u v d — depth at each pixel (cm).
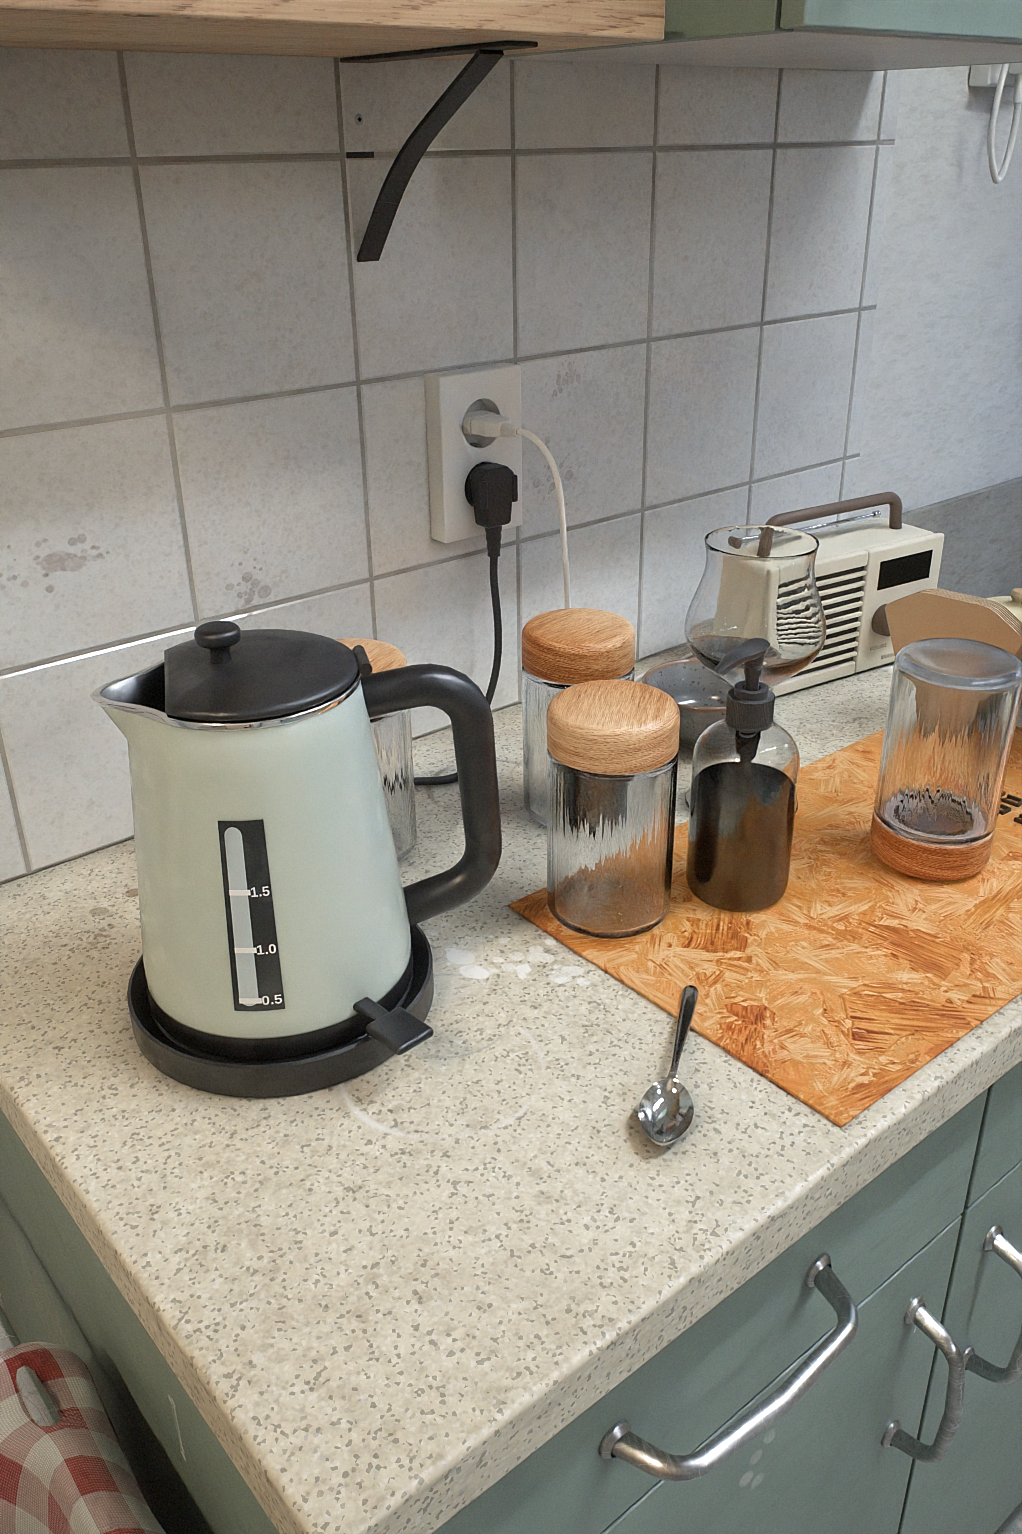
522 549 108.4
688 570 123.6
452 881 74.2
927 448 144.1
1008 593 161.7
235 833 62.7
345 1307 55.4
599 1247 58.2
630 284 106.1
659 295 108.6
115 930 82.3
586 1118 65.9
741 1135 64.6
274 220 84.0
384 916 69.3
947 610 103.5
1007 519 155.0
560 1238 58.7
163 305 81.1
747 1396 70.5
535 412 104.2
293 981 66.2
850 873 86.9
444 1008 74.4
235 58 78.7
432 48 75.9
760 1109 66.3
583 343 105.0
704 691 109.7
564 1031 72.4
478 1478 50.7
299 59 81.3
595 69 96.4
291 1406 51.1
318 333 88.9
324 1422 50.5
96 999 75.7
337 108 84.2
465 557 104.8
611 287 104.8
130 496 84.1
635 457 113.5
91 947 80.6
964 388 144.8
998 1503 116.9
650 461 114.9
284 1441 49.7
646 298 107.8
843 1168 63.4
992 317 143.5
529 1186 61.7
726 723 79.3
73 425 80.1
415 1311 55.2
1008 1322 98.7
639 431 112.7
